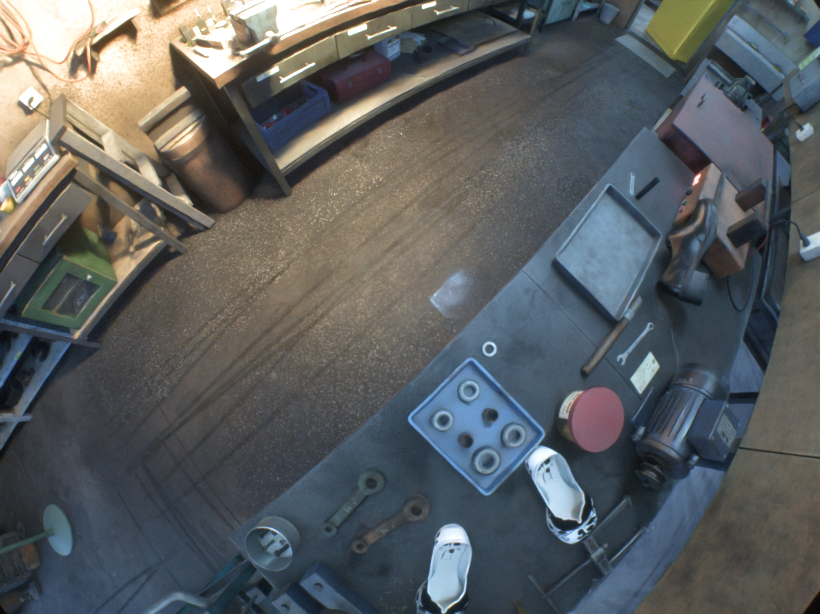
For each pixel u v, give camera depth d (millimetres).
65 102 632
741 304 558
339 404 1300
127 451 1176
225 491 1161
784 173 763
